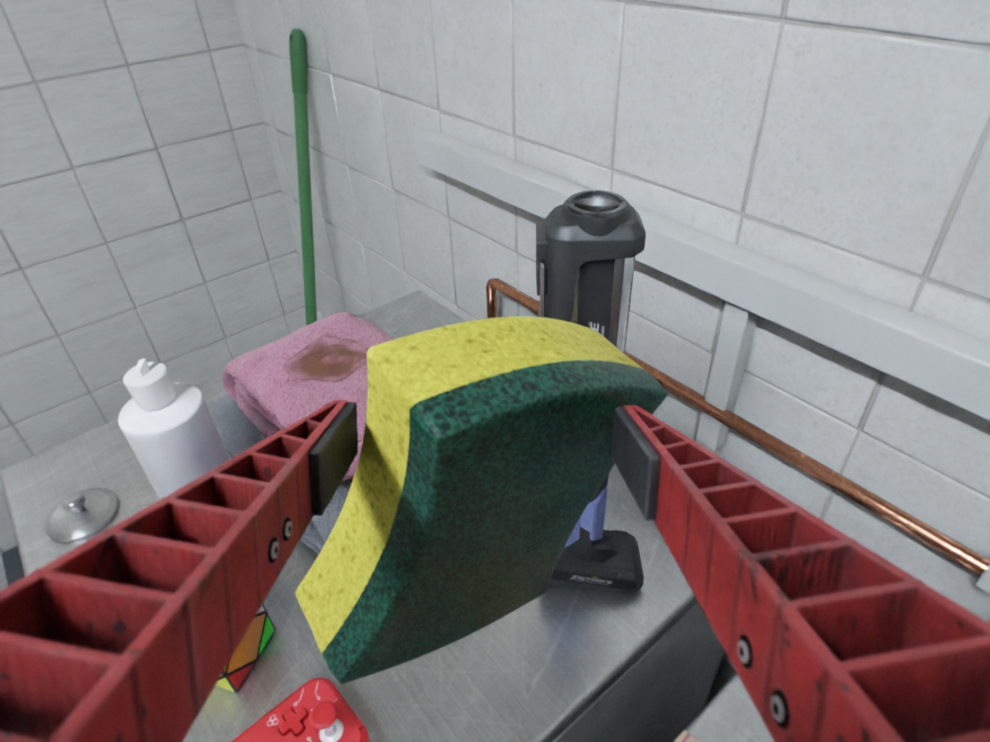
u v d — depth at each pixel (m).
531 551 0.164
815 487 0.616
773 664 0.066
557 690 0.485
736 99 0.513
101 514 0.630
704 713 0.468
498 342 0.132
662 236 0.587
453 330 0.131
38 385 1.299
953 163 0.415
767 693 0.068
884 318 0.463
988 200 0.408
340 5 0.918
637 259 0.624
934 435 0.502
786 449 0.587
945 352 0.434
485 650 0.513
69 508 0.617
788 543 0.090
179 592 0.065
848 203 0.479
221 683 0.486
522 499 0.142
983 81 0.384
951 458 0.499
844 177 0.473
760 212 0.539
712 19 0.500
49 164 1.141
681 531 0.098
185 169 1.294
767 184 0.523
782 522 0.088
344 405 0.137
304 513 0.107
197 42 1.204
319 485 0.110
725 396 0.620
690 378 0.686
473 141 0.809
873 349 0.474
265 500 0.088
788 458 0.585
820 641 0.060
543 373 0.127
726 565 0.080
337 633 0.148
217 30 1.216
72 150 1.154
